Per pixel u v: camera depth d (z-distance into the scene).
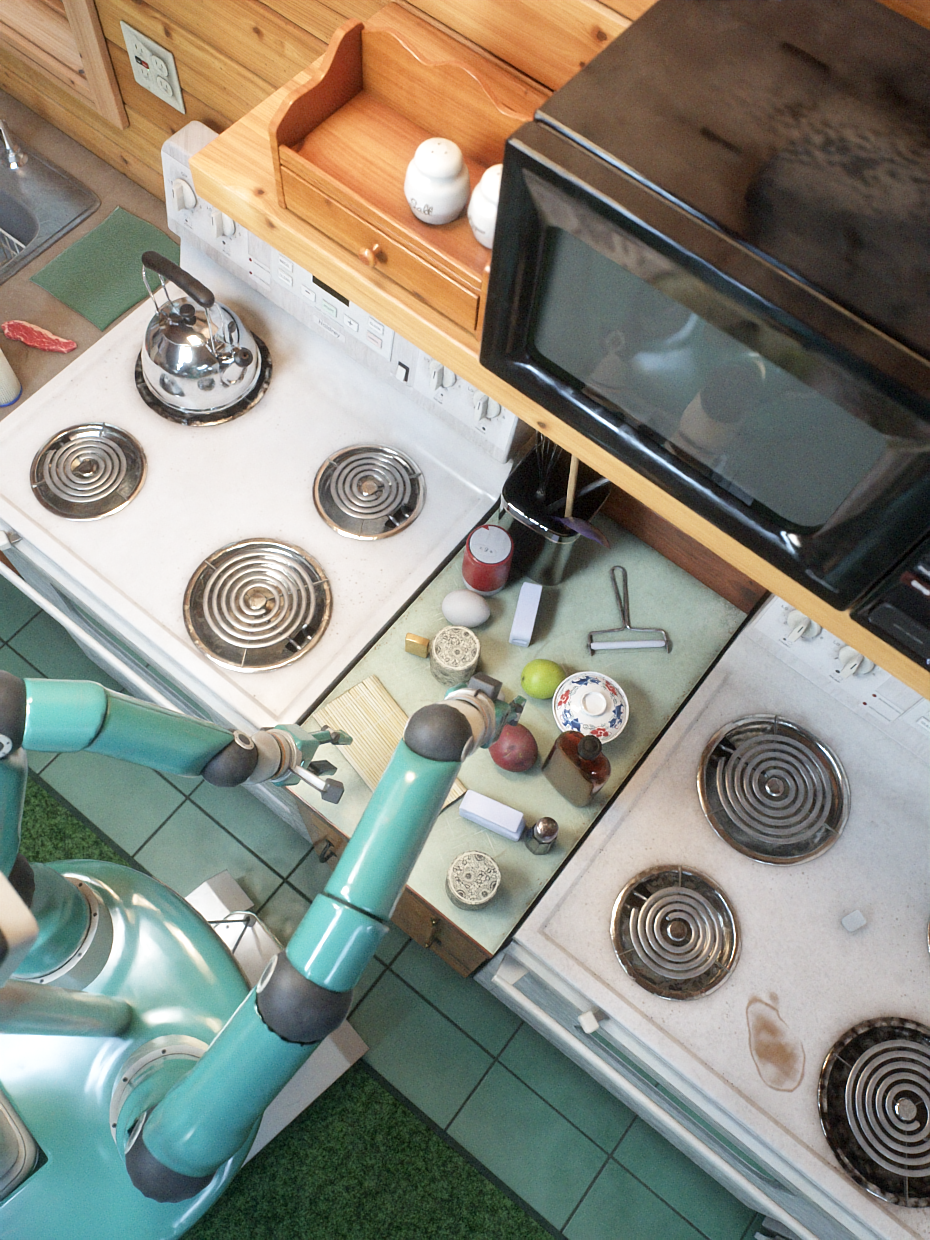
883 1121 1.420
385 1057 2.263
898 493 0.786
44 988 1.059
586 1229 2.159
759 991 1.490
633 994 1.478
